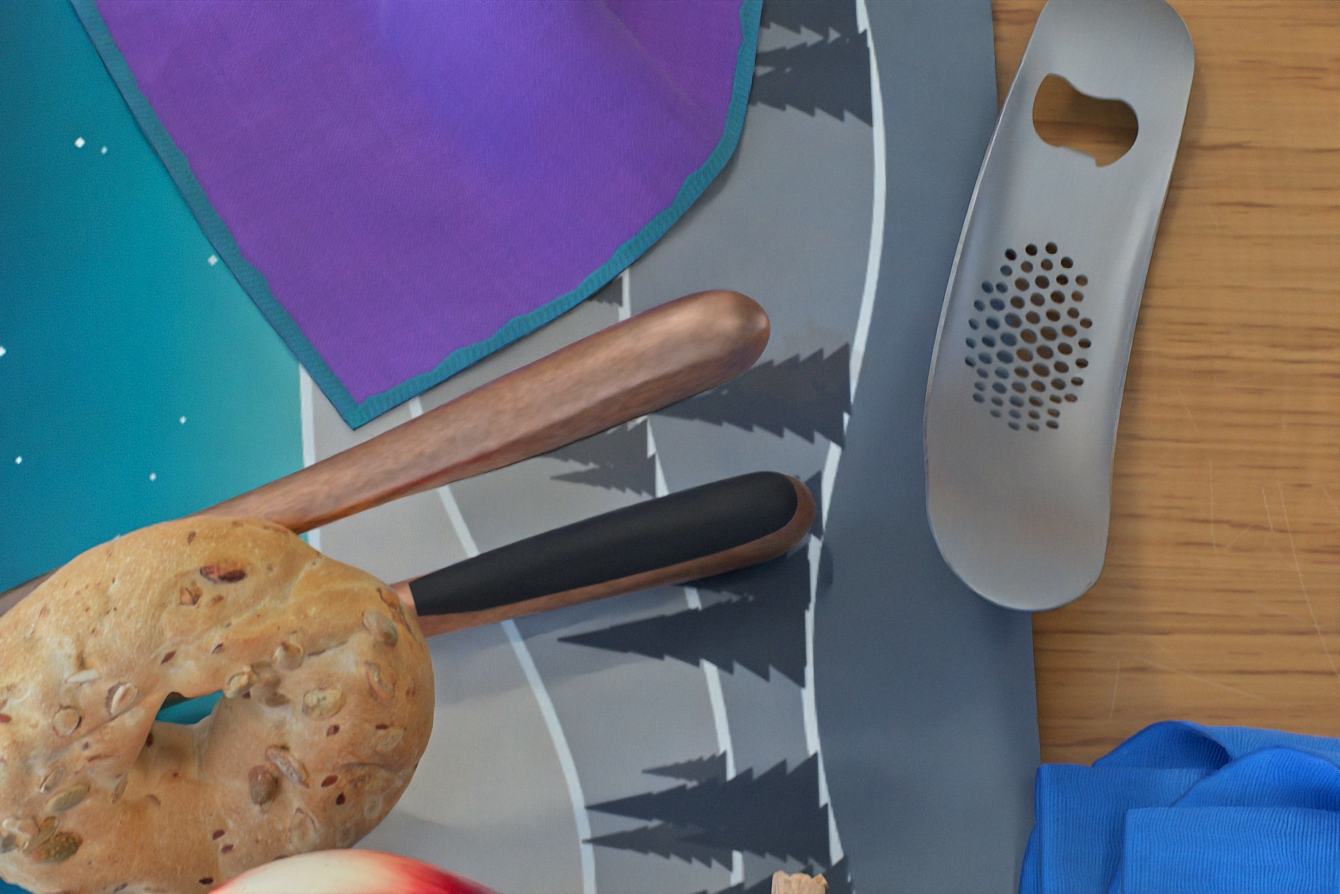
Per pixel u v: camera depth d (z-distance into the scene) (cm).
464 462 62.6
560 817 67.5
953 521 65.4
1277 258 73.7
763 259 73.4
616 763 68.1
